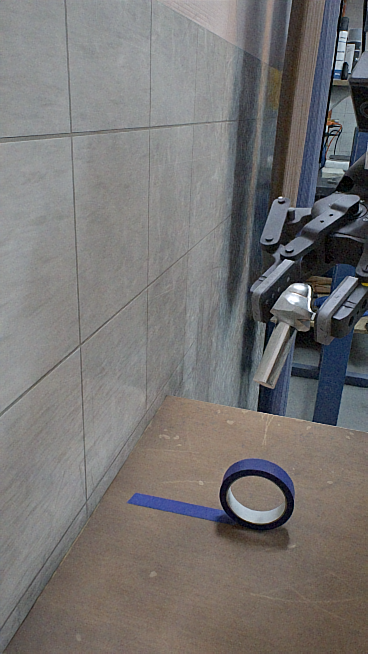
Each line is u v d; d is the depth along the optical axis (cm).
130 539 44.5
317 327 27.7
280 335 29.1
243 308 122.5
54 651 35.3
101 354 44.0
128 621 37.5
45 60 29.9
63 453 39.7
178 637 36.6
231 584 40.7
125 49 39.9
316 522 47.2
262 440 58.4
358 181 35.2
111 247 42.7
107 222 41.3
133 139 43.9
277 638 36.8
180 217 60.8
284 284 30.9
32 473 35.5
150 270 53.1
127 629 37.0
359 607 39.4
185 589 40.2
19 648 35.5
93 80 35.7
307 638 36.9
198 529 45.8
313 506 49.1
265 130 114.8
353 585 41.1
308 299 28.8
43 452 36.5
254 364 164.9
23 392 32.8
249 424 61.3
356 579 41.7
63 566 41.7
